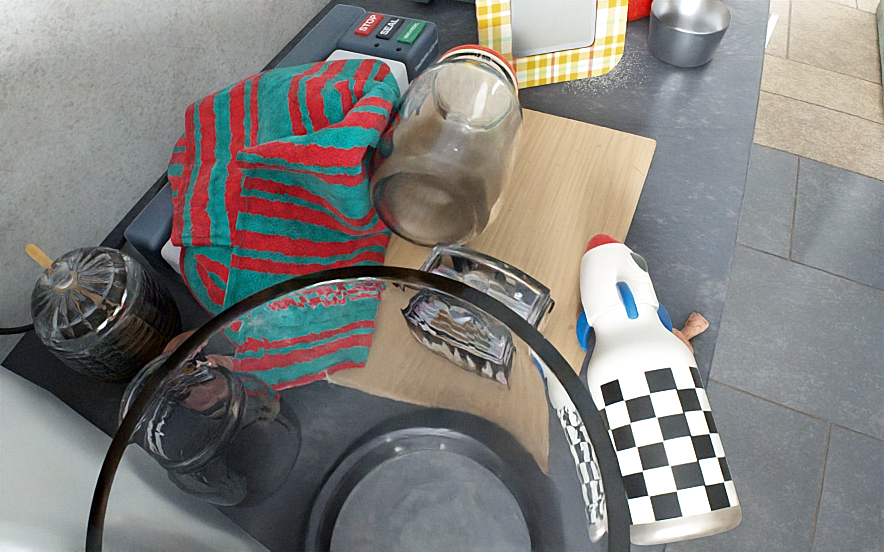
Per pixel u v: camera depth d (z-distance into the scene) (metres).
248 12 0.631
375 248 0.447
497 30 0.540
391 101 0.416
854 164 1.571
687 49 0.557
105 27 0.470
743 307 1.352
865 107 1.706
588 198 0.466
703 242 0.452
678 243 0.455
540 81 0.586
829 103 1.734
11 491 0.141
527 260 0.437
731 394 1.229
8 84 0.405
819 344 1.266
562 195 0.472
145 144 0.559
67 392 0.441
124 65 0.502
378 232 0.462
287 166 0.380
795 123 1.697
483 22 0.533
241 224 0.410
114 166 0.531
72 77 0.458
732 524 0.275
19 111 0.423
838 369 1.222
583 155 0.496
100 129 0.501
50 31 0.424
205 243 0.403
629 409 0.312
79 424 0.363
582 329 0.386
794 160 1.608
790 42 1.943
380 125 0.398
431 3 0.717
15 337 0.482
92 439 0.335
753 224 1.492
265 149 0.379
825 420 1.162
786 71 1.848
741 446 1.159
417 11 0.710
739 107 0.540
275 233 0.420
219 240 0.408
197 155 0.462
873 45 1.895
